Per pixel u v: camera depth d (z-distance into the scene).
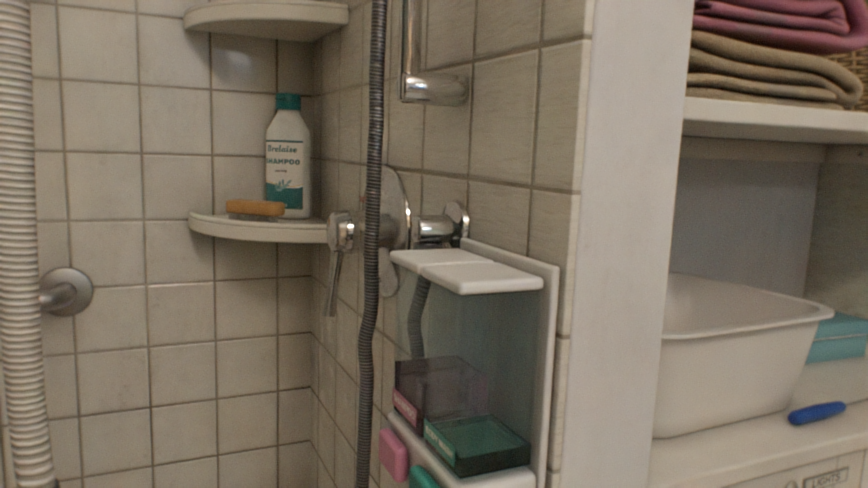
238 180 1.087
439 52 0.645
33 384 0.354
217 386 1.127
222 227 0.966
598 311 0.481
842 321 0.995
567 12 0.453
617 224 0.475
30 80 0.334
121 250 1.027
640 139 0.472
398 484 0.793
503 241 0.543
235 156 1.078
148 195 1.031
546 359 0.476
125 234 1.026
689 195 1.057
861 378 0.913
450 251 0.570
